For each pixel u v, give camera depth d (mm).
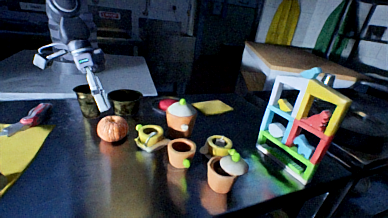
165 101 636
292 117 416
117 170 387
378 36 2121
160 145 446
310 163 397
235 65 5355
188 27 2391
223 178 342
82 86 536
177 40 1984
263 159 473
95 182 356
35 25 1782
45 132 460
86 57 407
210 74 4290
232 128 585
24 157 385
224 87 3647
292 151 427
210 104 689
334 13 2760
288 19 2895
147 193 349
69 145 433
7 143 414
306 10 2971
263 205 367
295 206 730
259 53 1615
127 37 2048
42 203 309
